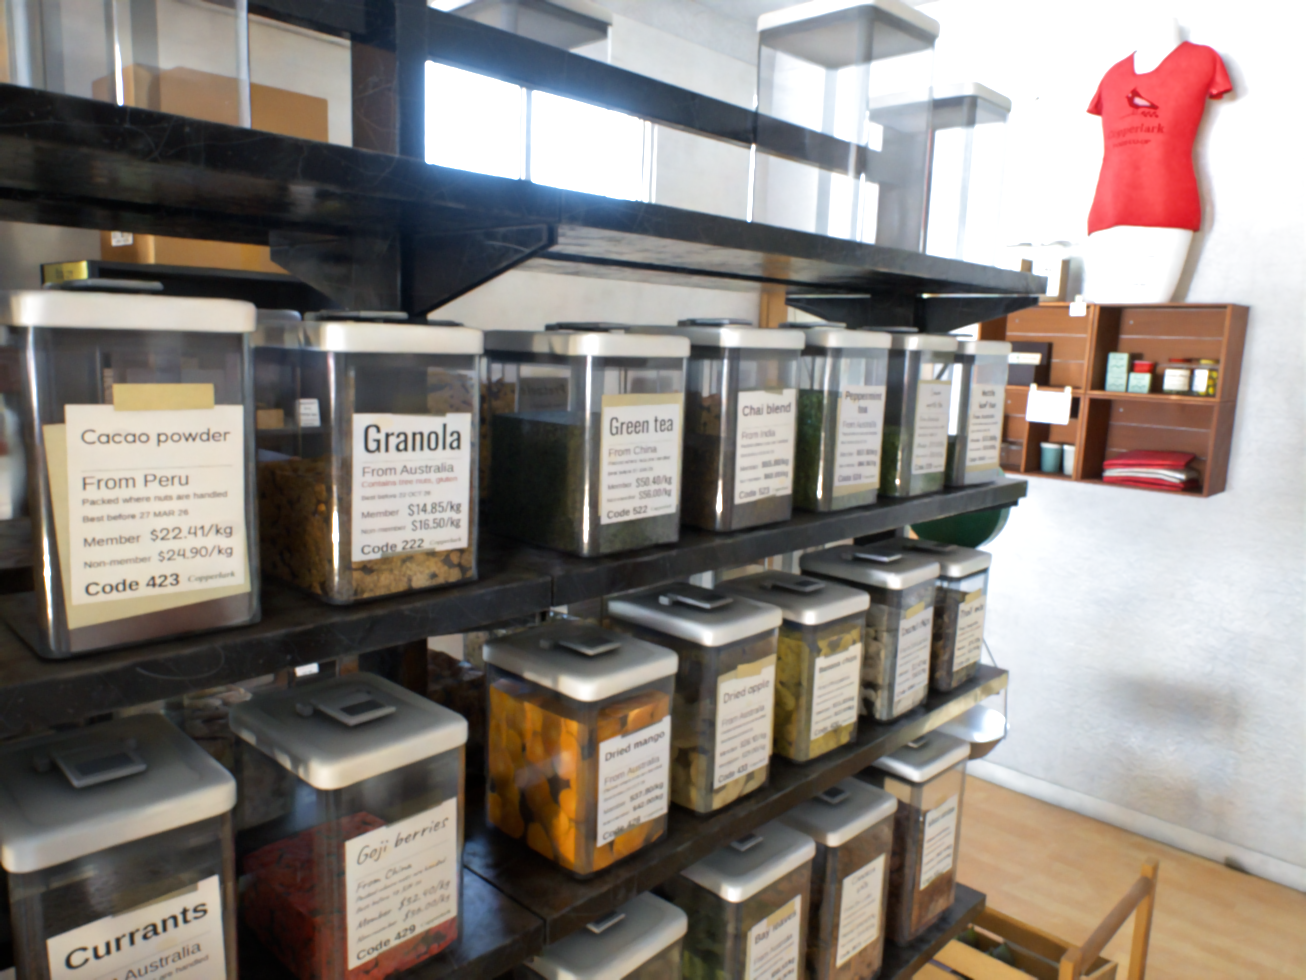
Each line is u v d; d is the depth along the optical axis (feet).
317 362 1.994
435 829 2.286
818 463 3.346
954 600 4.226
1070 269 12.119
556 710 2.699
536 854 2.823
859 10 3.181
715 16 13.388
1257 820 11.240
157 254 7.065
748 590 3.613
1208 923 10.287
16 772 1.907
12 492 1.704
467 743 3.486
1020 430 12.709
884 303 4.824
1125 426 11.807
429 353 2.104
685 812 3.131
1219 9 10.760
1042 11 12.038
